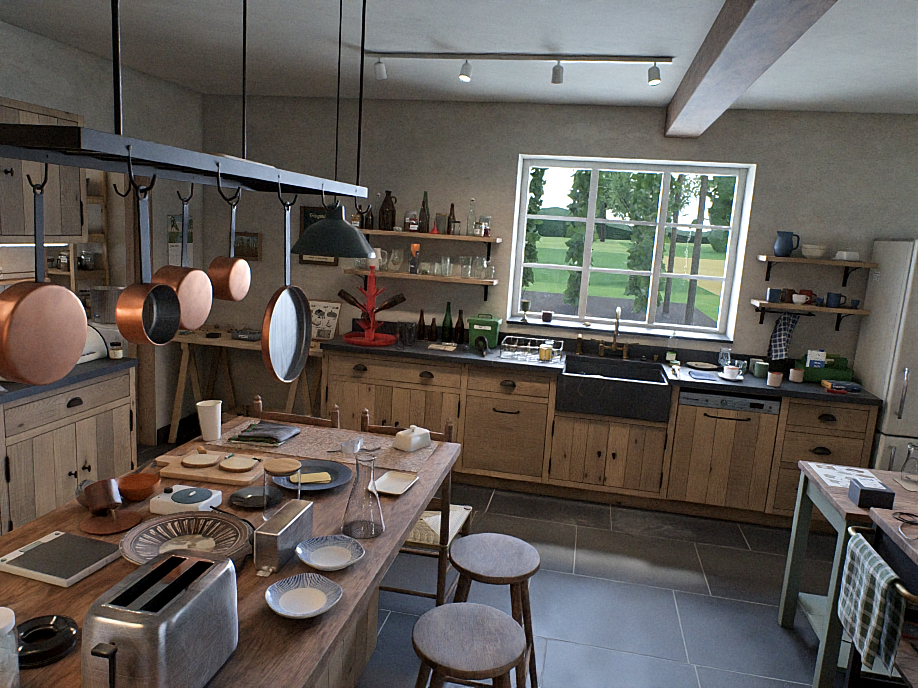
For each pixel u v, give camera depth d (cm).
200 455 219.7
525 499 438.2
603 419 426.9
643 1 251.1
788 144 434.7
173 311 110.5
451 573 338.4
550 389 430.7
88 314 531.8
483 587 327.1
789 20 203.3
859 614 213.8
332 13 290.0
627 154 455.4
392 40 326.7
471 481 456.8
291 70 407.8
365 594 151.4
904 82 343.7
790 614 307.6
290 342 160.0
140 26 330.6
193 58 392.6
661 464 424.0
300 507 169.0
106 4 298.0
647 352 471.6
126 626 103.0
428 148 481.7
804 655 288.9
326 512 189.9
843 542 248.6
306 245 224.4
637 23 277.1
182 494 185.0
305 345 167.1
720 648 290.0
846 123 426.2
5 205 312.1
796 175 436.6
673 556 372.1
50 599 139.9
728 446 413.9
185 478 206.6
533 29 294.4
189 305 185.0
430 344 476.1
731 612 319.1
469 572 217.0
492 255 484.7
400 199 491.7
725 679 269.6
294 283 518.9
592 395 423.0
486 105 468.9
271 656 126.3
